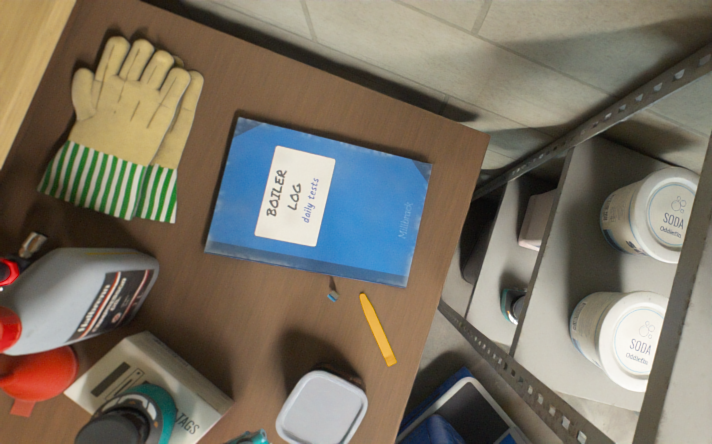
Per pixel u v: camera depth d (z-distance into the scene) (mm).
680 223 627
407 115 759
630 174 749
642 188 609
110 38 638
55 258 495
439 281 761
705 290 356
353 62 761
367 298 731
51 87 635
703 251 358
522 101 712
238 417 677
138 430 536
